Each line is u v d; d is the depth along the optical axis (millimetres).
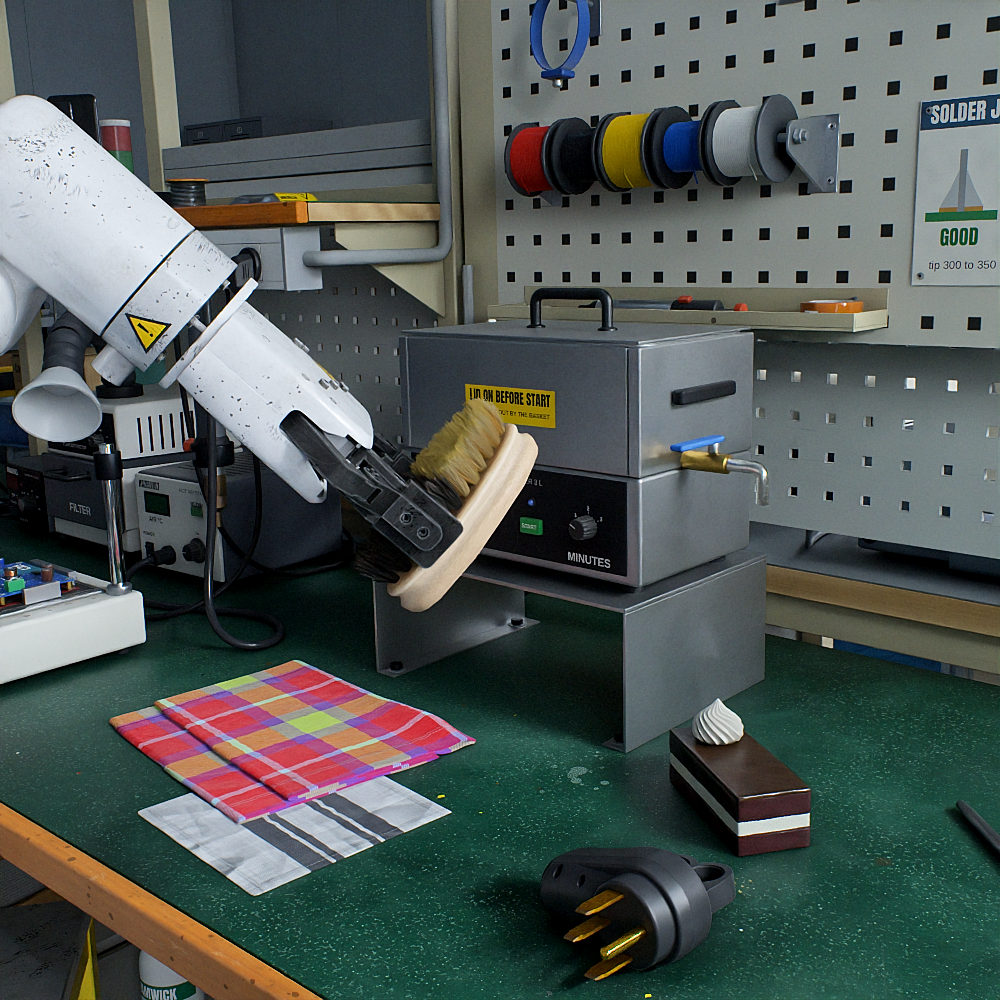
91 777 938
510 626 1266
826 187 1066
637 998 650
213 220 1308
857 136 1042
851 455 1154
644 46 1168
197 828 849
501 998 653
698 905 662
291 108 6541
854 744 962
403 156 1483
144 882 781
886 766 922
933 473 1103
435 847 815
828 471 1173
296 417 618
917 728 990
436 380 1060
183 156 1787
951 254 1003
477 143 1332
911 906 732
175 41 6505
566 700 1066
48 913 1047
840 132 1051
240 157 1697
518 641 1225
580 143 1147
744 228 1128
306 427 612
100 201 594
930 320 1026
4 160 579
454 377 1044
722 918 723
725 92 1119
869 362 1126
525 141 1187
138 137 6410
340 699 1060
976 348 1059
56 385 1392
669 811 857
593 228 1245
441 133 1338
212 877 785
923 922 716
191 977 721
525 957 689
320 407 616
